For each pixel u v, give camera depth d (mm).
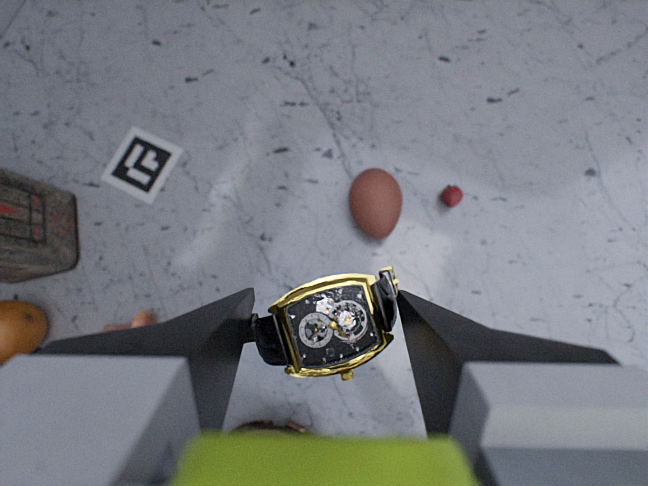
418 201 369
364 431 329
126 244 388
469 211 362
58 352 72
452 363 72
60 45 452
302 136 396
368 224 324
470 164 372
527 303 339
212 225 383
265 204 383
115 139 416
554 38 393
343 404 335
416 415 327
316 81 408
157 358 67
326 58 413
